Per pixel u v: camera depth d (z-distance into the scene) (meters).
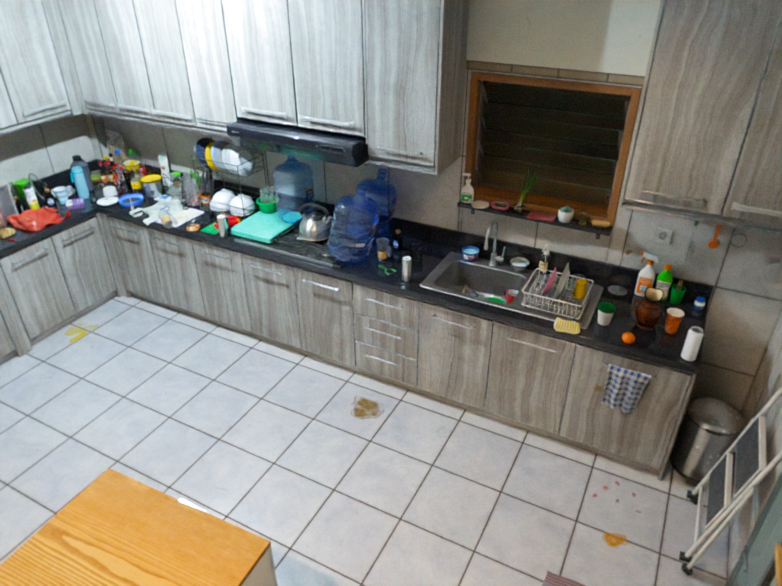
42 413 3.714
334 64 3.285
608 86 3.002
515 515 3.055
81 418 3.675
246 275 4.051
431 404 3.769
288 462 3.366
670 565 2.809
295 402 3.792
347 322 3.804
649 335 3.032
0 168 4.373
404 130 3.272
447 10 2.913
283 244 3.910
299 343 4.122
